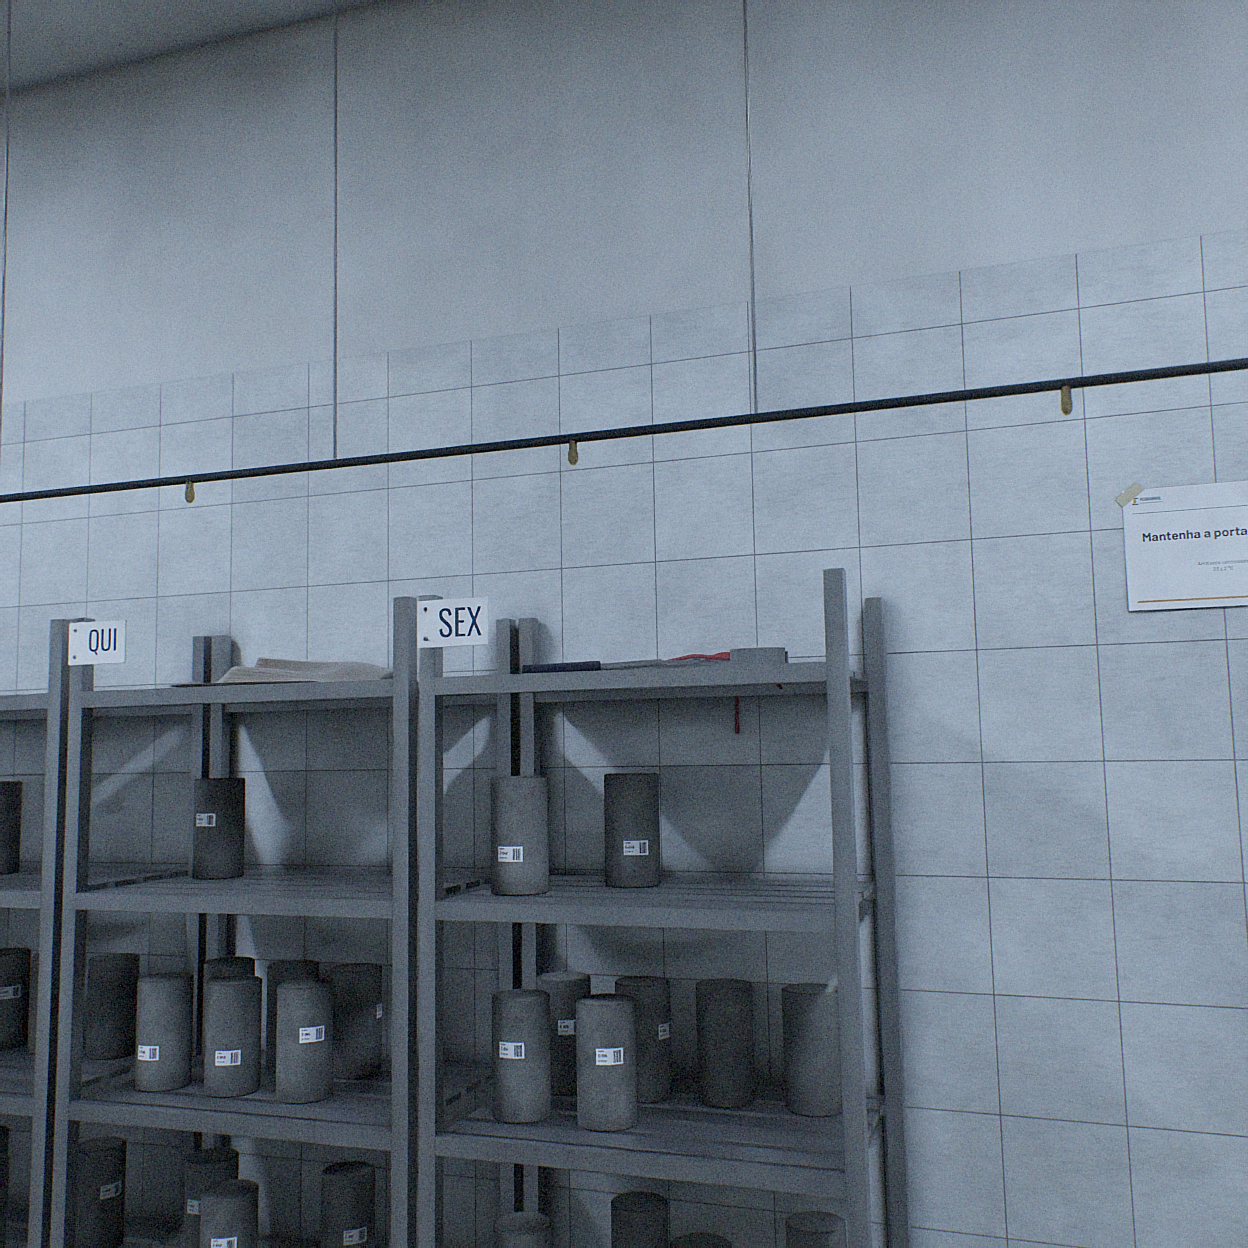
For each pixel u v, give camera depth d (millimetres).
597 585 2500
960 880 2214
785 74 2463
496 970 2500
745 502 2411
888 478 2321
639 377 2510
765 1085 2298
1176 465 2155
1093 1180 2101
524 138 2650
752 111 2480
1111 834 2137
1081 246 2243
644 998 2202
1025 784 2191
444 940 2545
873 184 2383
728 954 2343
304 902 2147
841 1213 2233
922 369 2318
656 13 2571
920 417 2311
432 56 2746
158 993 2345
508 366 2613
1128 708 2146
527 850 2125
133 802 2839
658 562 2461
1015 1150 2145
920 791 2251
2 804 2730
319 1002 2253
